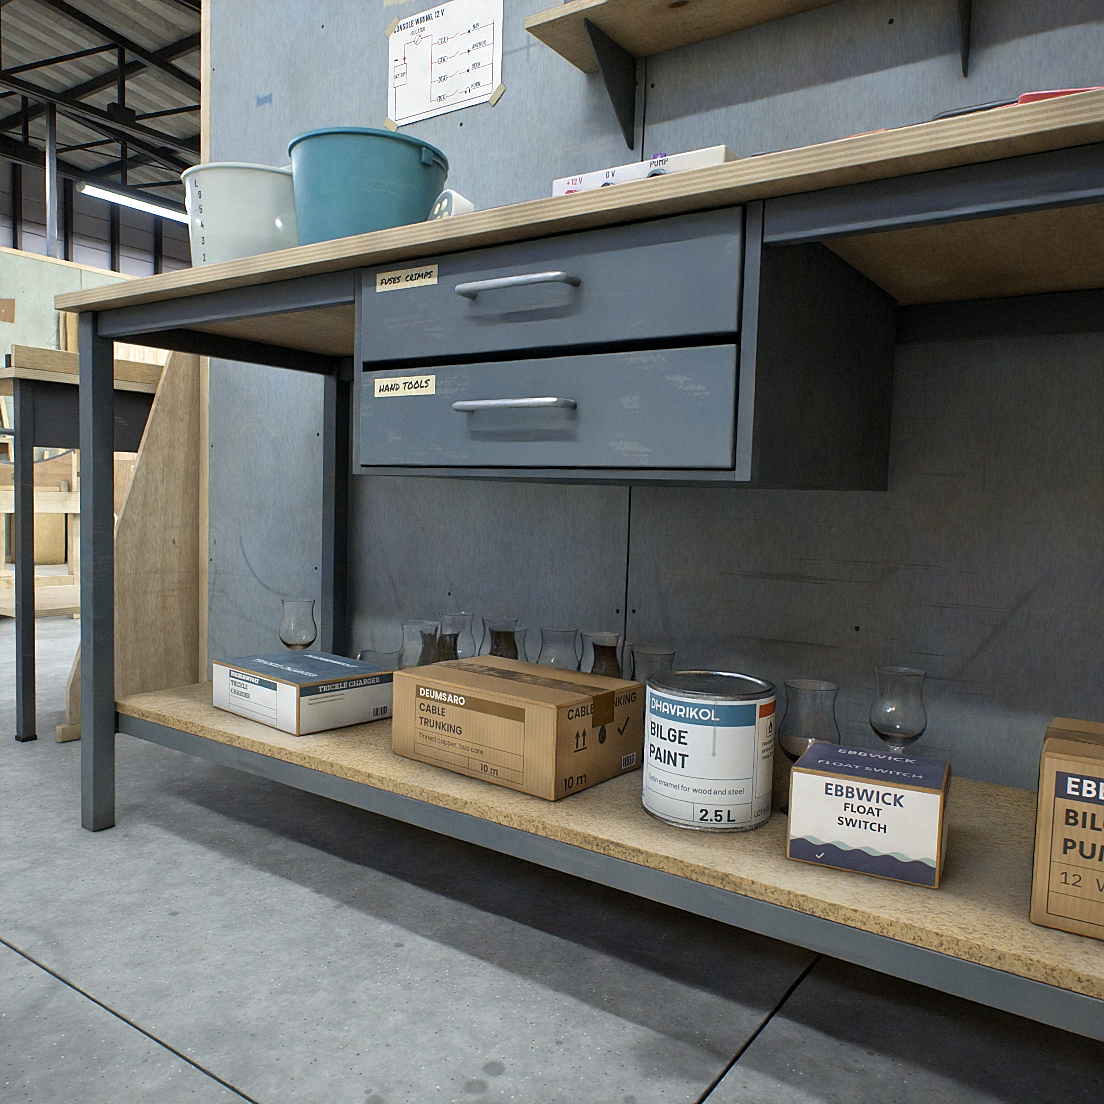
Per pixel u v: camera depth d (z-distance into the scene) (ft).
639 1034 3.315
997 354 4.105
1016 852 3.287
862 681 4.505
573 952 3.895
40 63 21.110
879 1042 3.310
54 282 21.578
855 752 3.332
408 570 6.241
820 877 3.015
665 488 5.089
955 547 4.236
